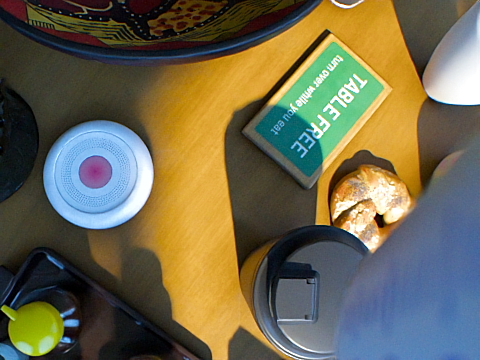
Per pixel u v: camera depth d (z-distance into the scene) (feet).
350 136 1.082
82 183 1.132
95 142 1.108
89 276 1.236
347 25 1.043
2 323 1.302
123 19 0.933
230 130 1.148
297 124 1.091
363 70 1.036
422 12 0.999
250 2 0.855
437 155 1.090
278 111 1.090
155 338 1.266
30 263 1.235
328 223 1.170
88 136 1.107
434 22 1.000
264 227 1.192
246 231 1.199
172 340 1.222
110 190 1.129
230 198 1.186
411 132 1.087
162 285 1.251
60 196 1.138
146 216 1.218
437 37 1.010
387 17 1.020
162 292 1.255
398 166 1.113
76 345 1.292
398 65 1.049
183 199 1.199
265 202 1.178
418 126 1.080
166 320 1.269
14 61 1.162
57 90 1.170
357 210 1.074
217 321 1.255
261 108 1.102
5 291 1.242
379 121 1.094
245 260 1.164
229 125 1.146
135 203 1.131
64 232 1.249
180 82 1.134
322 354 0.835
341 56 1.035
